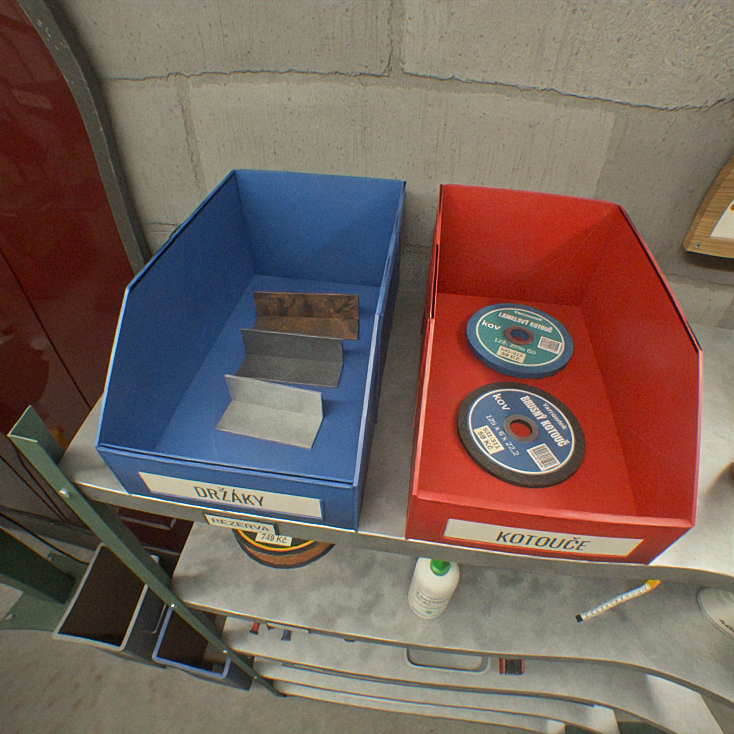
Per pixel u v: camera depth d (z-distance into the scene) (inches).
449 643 24.04
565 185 19.64
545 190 19.97
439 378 19.28
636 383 16.22
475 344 20.17
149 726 55.95
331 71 17.91
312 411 17.36
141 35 17.50
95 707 57.53
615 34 15.21
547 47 15.80
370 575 26.75
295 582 26.39
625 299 17.83
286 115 19.38
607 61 15.75
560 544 13.07
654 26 15.06
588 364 20.02
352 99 18.54
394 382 19.24
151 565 23.94
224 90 18.97
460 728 56.13
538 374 19.02
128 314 14.12
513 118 18.04
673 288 22.29
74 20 17.67
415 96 18.10
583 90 16.70
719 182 17.28
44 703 58.43
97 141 19.80
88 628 54.62
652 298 15.53
